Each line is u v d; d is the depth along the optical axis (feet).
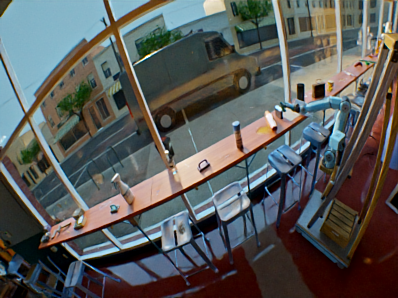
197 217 6.166
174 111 16.469
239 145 3.929
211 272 4.644
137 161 14.423
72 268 3.507
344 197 3.927
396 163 2.680
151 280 4.986
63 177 3.943
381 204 2.585
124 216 3.600
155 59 13.905
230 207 3.873
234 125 3.707
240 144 3.910
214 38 14.368
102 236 7.817
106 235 5.347
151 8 2.897
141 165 13.402
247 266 4.310
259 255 4.420
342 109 2.220
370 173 3.617
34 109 2.714
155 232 6.488
